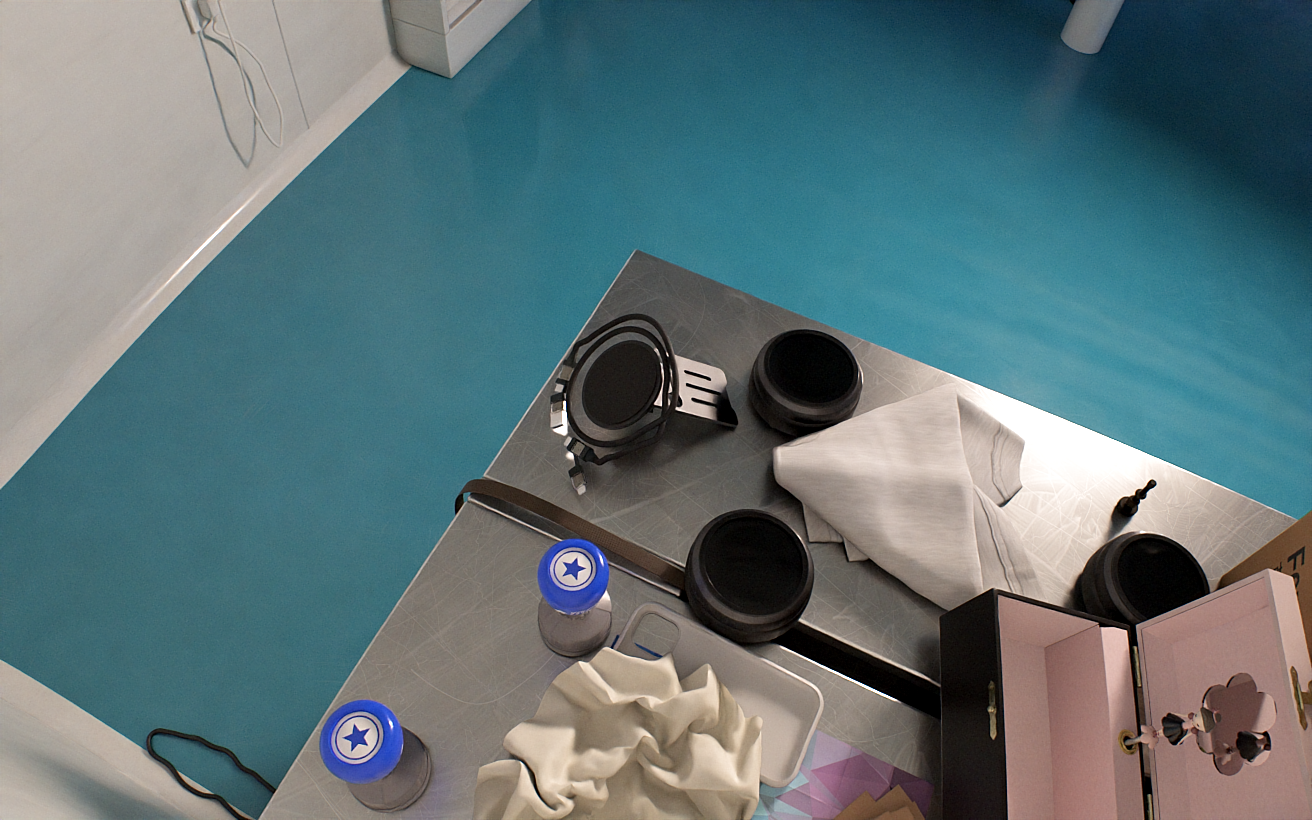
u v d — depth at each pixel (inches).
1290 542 23.74
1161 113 89.75
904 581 25.66
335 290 67.04
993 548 26.42
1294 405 69.99
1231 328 73.87
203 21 58.00
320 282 67.32
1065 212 79.50
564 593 21.06
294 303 66.03
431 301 67.31
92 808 26.76
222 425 59.92
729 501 27.06
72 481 56.51
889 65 88.95
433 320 66.36
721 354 30.10
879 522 25.95
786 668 24.43
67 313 57.55
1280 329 74.52
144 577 53.62
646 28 88.51
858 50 89.84
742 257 72.81
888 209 77.48
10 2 46.13
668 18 89.78
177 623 52.33
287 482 58.11
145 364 61.95
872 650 24.94
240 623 52.79
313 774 21.80
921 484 26.44
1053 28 96.19
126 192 58.43
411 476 59.19
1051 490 28.37
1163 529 27.98
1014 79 89.87
